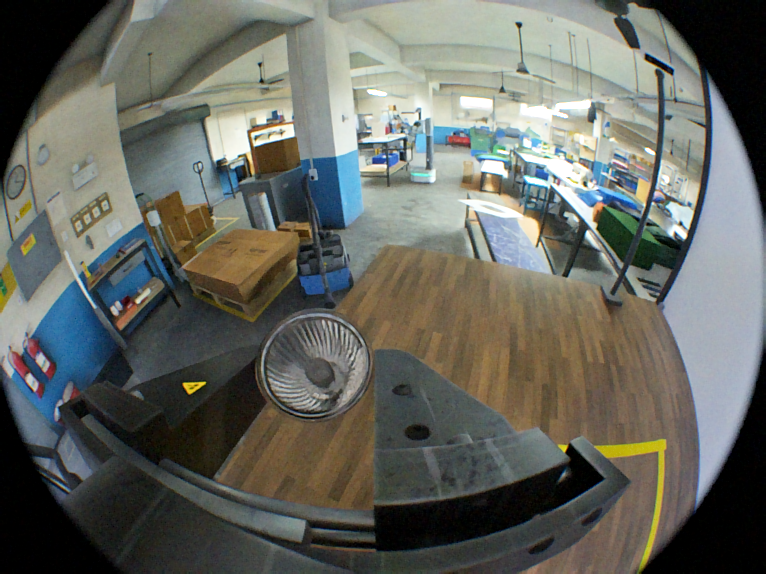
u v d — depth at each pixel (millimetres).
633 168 6070
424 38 2869
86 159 709
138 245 1365
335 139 2254
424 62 3538
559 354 340
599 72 1859
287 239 2051
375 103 9638
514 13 946
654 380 224
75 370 807
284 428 287
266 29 1528
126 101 1521
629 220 820
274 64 3492
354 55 3769
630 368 269
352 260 2310
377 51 2770
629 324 349
